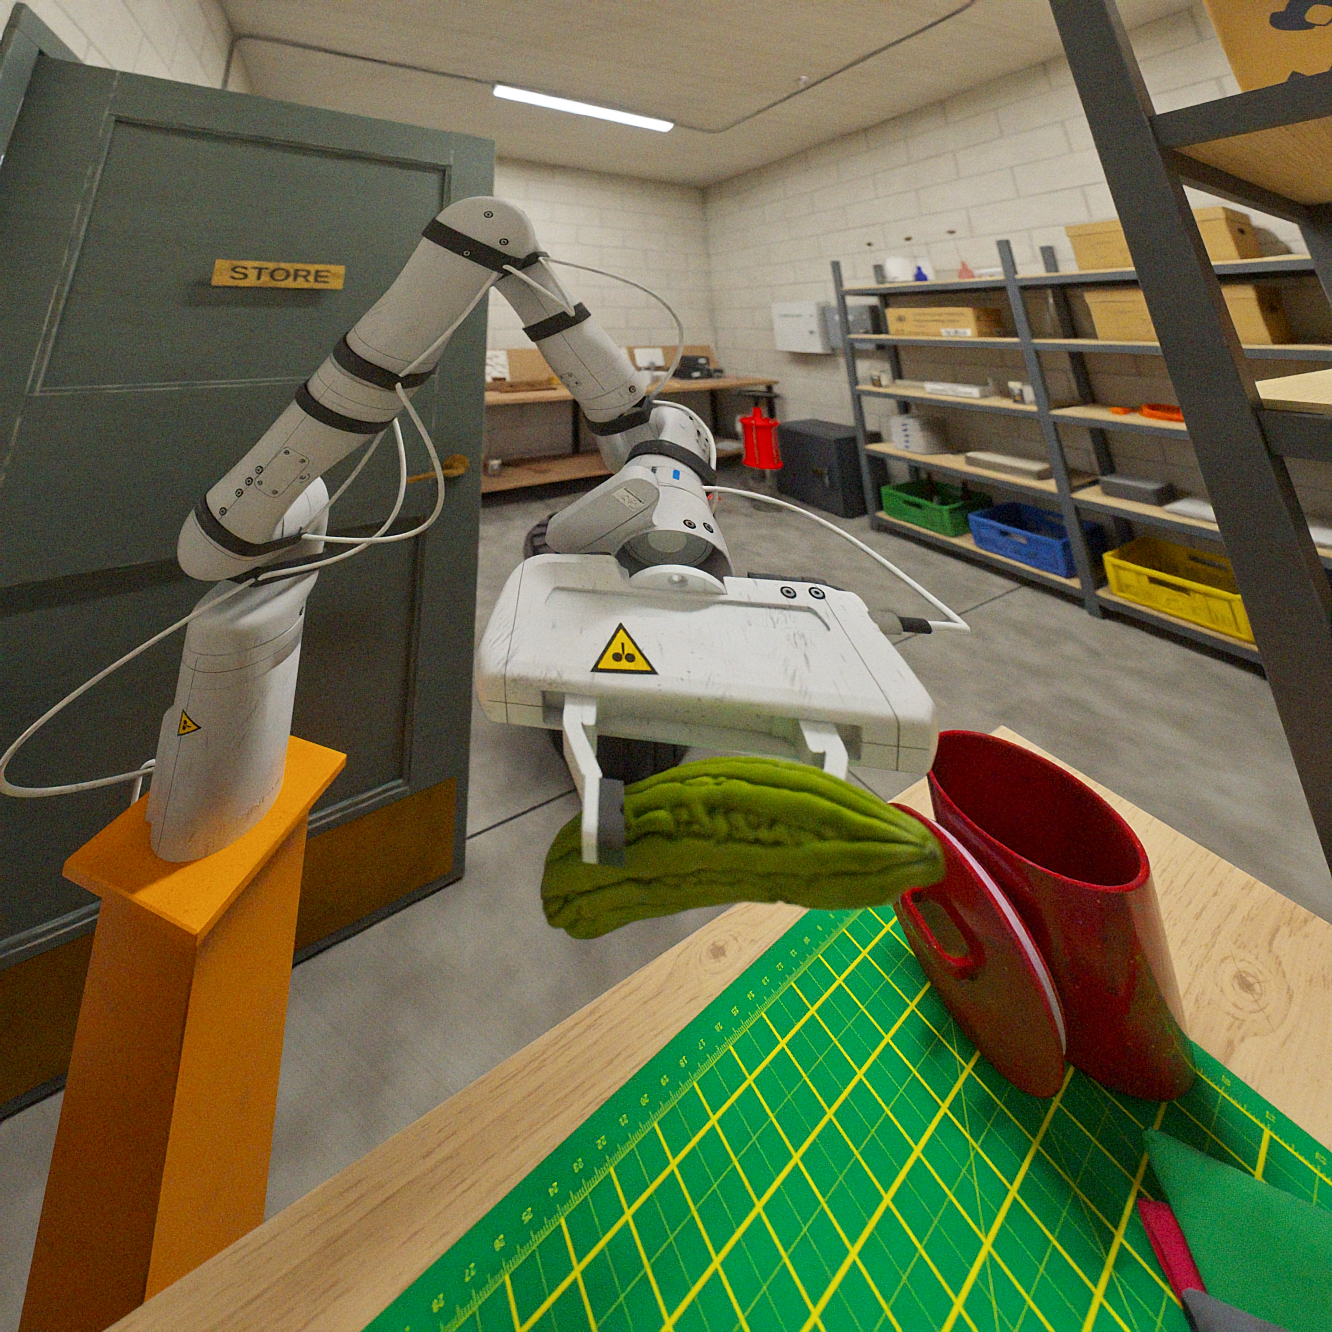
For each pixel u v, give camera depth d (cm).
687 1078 23.5
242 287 97.0
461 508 104.6
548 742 119.1
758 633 22.9
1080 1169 21.0
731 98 274.3
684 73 247.0
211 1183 32.3
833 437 270.3
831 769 17.7
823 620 23.7
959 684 138.6
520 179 373.1
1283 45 49.0
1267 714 128.2
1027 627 164.8
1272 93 39.4
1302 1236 18.3
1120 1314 17.9
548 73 247.4
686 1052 24.3
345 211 109.5
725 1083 23.3
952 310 227.6
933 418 242.3
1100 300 182.3
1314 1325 17.0
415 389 43.2
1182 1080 22.8
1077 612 173.5
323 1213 20.0
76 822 71.5
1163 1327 17.7
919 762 19.0
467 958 78.5
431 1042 69.3
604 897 17.0
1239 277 175.3
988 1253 19.1
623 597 25.6
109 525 79.4
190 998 31.9
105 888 33.5
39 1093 63.9
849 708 19.4
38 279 82.5
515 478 276.0
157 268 91.4
